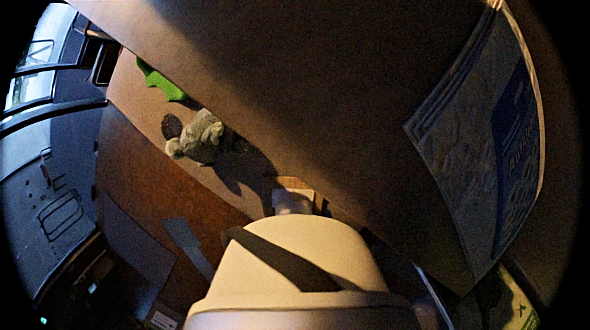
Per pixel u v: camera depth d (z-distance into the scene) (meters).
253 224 0.078
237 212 1.644
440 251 0.089
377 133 0.064
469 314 0.178
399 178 0.070
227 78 0.058
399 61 0.053
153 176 1.534
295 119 0.063
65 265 0.877
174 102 0.455
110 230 1.929
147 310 3.267
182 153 0.330
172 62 0.054
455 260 0.096
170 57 0.053
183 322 2.677
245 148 0.446
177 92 0.429
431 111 0.052
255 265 0.051
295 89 0.059
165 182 1.553
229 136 0.424
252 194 0.558
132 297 3.045
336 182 0.071
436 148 0.052
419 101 0.058
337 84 0.058
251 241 0.055
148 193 1.611
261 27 0.051
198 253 1.888
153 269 2.155
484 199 0.060
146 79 0.417
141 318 4.078
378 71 0.055
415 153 0.066
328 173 0.070
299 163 0.069
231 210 1.638
